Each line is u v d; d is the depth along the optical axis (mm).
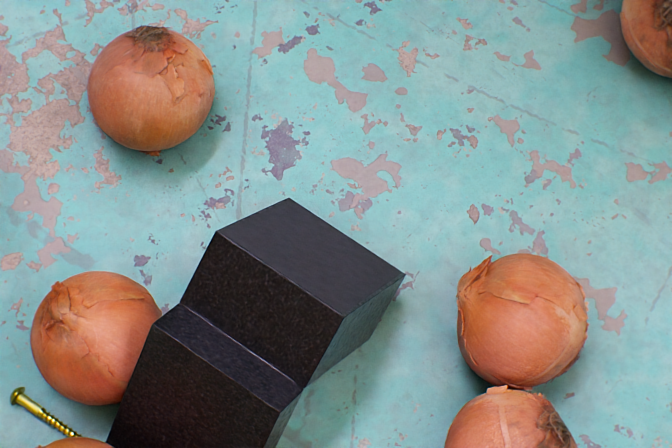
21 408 900
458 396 899
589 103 963
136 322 851
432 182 946
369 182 946
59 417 897
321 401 899
